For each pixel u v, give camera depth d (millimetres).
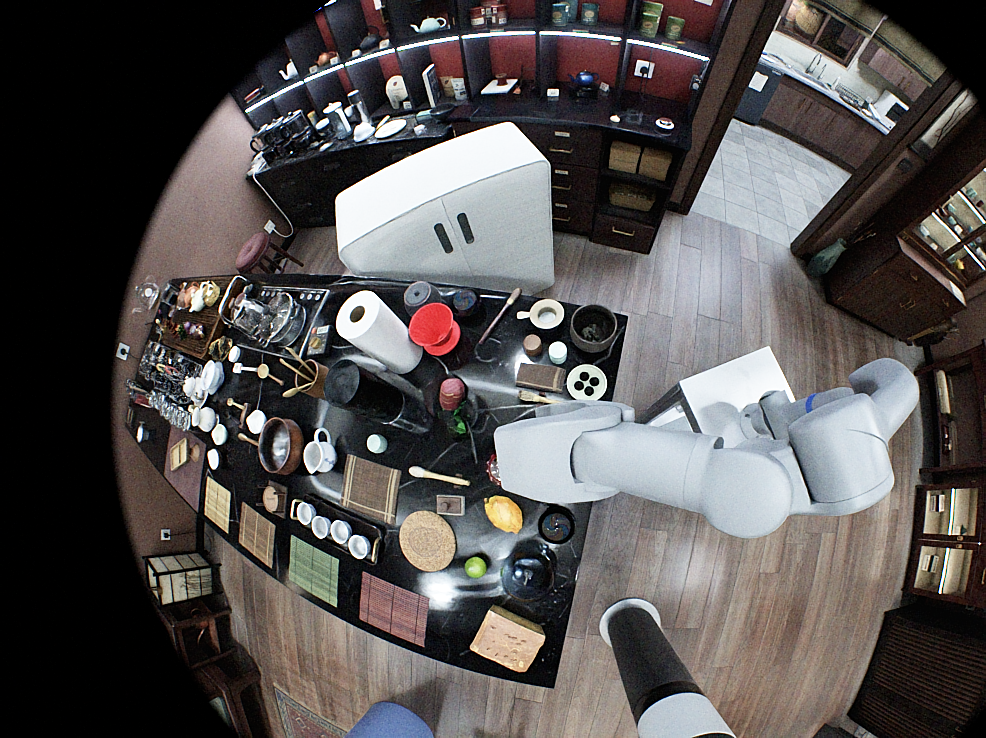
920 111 575
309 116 917
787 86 1877
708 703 622
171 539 736
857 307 1795
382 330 541
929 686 779
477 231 1058
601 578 1430
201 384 552
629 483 256
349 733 737
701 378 755
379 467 659
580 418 275
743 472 194
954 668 686
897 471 1741
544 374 735
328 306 732
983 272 1004
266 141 771
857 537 1599
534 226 1199
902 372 226
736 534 201
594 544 1465
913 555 1570
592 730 1206
